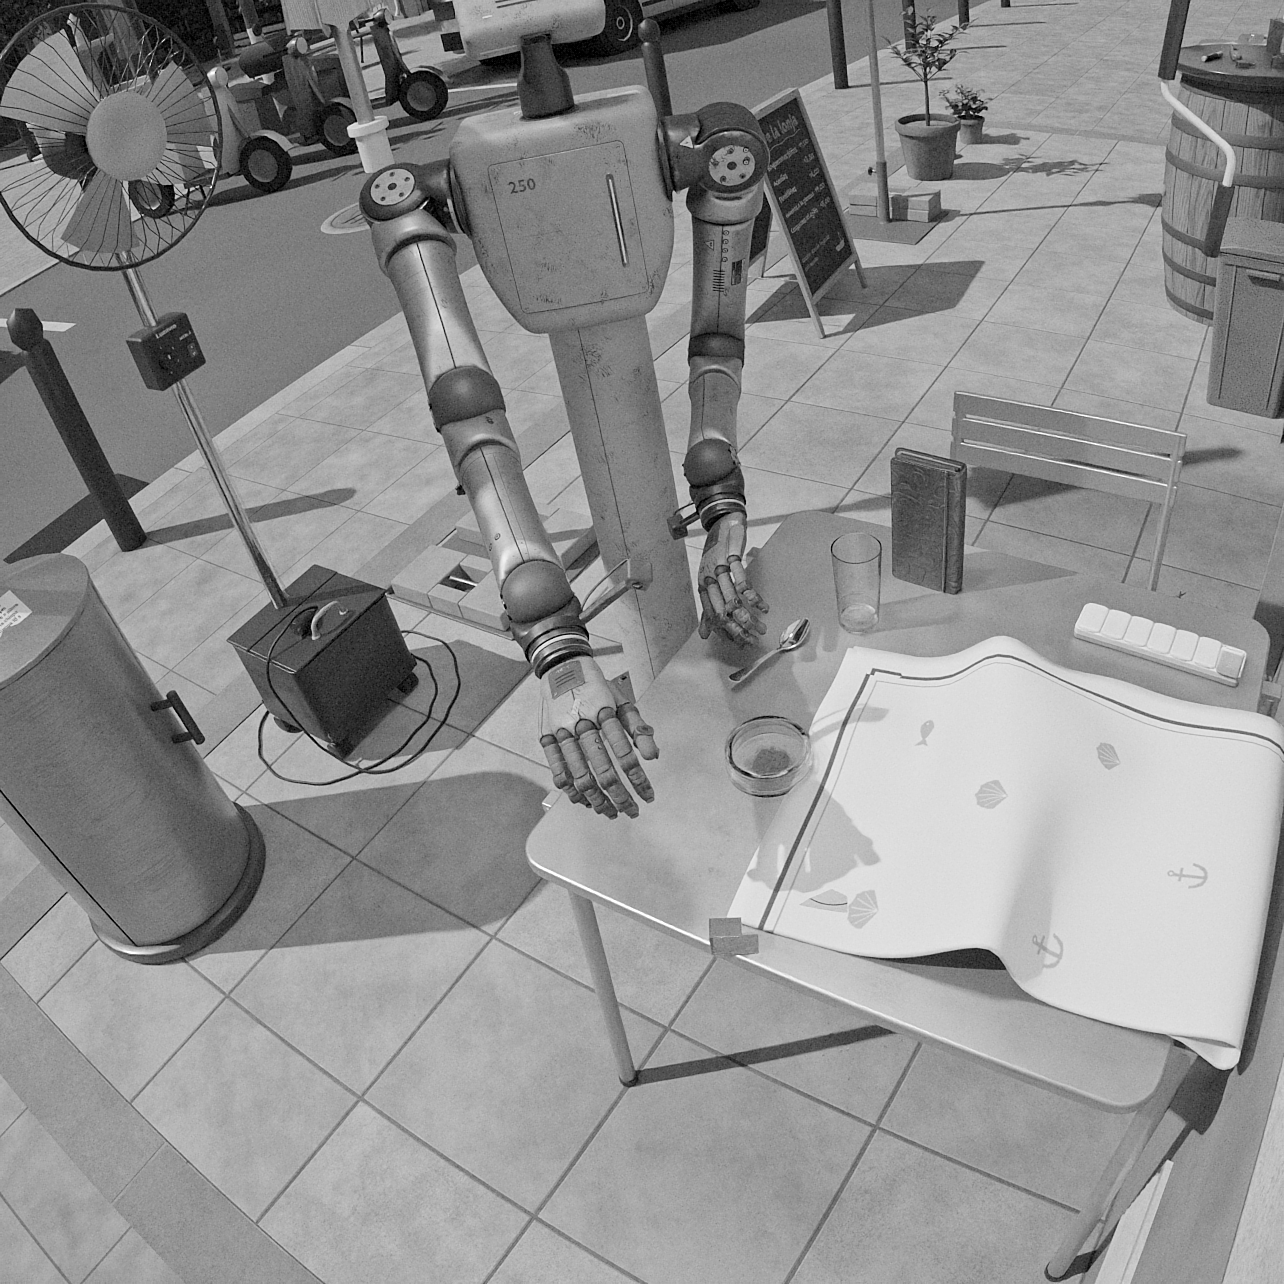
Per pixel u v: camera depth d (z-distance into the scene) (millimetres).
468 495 1113
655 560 1708
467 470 1116
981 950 908
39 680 1503
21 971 1958
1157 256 3730
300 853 2111
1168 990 819
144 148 1473
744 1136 1515
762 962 942
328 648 2140
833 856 1012
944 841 949
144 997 1874
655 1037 1676
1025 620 1226
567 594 991
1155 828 951
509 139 1188
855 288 3799
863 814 1044
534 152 1199
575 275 1316
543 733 904
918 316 3538
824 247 3526
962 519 1210
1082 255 3805
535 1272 1390
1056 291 3567
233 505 2070
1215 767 978
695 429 1341
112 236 1546
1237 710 1026
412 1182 1528
